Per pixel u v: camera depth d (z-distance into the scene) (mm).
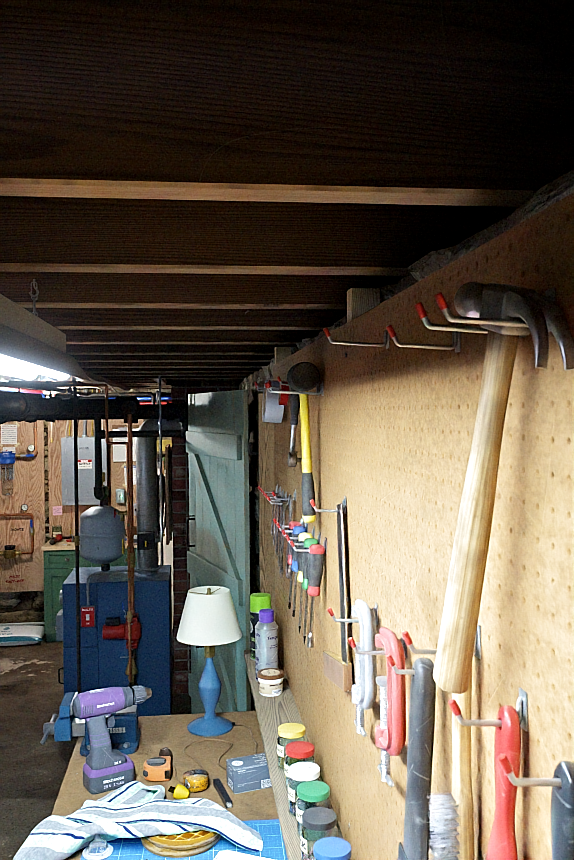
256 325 1999
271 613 2260
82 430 6906
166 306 1575
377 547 1133
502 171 774
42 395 6227
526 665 628
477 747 740
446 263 999
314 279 1591
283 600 2330
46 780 4079
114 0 730
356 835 1303
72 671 4757
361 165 758
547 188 729
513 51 774
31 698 5256
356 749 1296
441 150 767
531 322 542
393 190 765
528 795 627
